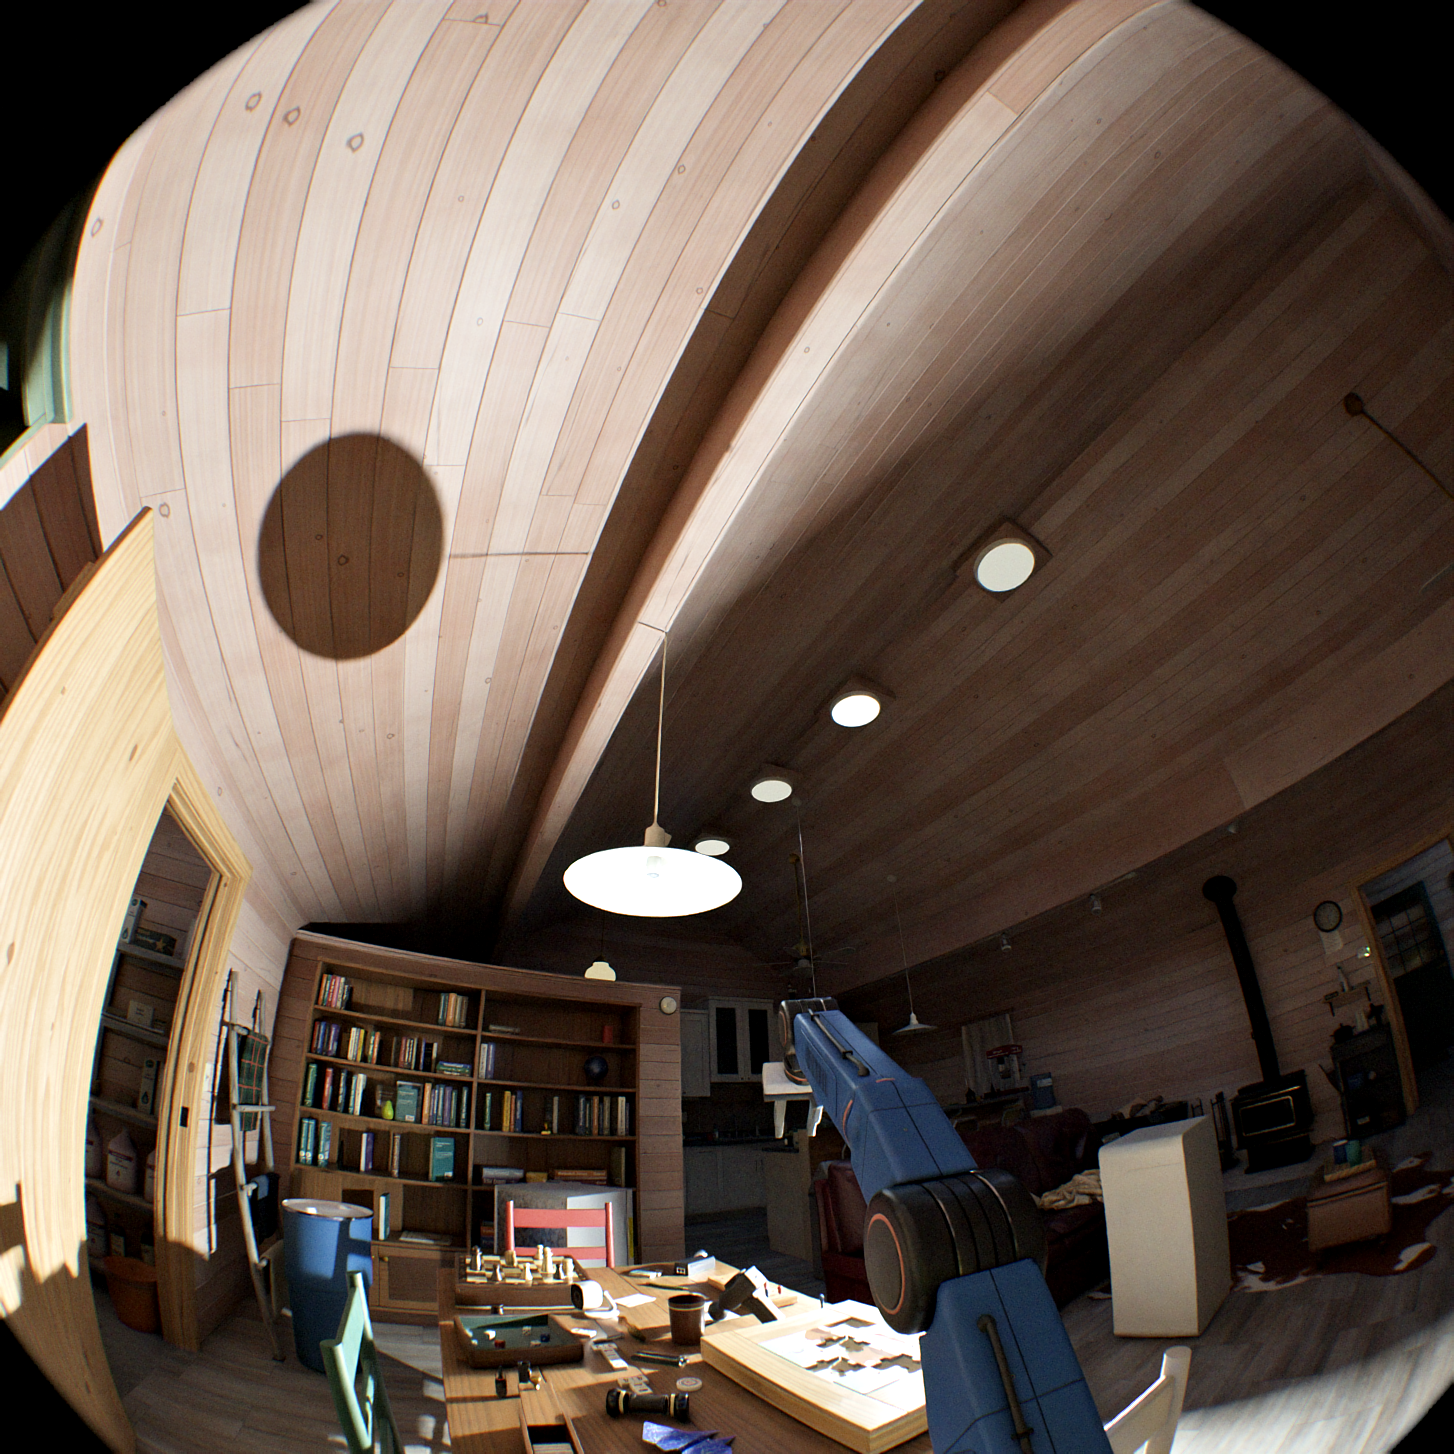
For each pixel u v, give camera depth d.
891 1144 0.426
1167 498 2.601
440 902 3.995
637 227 0.872
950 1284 0.292
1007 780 4.407
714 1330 0.897
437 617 1.668
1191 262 1.365
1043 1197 2.516
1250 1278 1.426
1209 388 2.078
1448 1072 2.392
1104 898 4.724
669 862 1.404
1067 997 5.576
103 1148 1.272
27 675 0.370
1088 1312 1.776
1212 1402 0.757
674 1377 0.677
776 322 1.198
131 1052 1.582
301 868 2.456
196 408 0.669
